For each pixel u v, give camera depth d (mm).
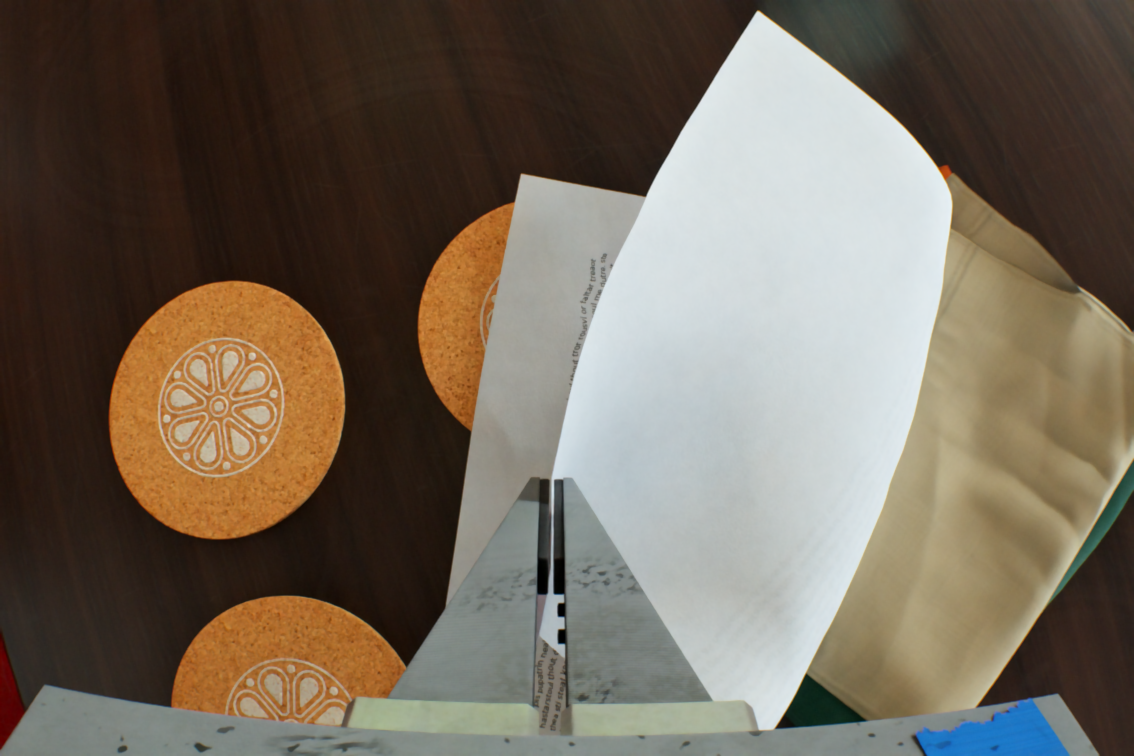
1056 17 340
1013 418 274
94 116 329
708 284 199
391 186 319
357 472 297
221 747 80
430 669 114
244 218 317
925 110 326
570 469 197
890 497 269
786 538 218
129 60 335
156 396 299
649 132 323
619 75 329
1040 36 337
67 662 281
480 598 132
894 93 328
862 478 226
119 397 299
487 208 317
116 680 280
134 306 310
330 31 335
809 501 220
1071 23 339
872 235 235
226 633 281
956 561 264
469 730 100
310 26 336
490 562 143
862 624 261
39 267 315
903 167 255
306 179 320
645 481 213
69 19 342
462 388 299
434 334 303
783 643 213
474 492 292
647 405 201
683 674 113
